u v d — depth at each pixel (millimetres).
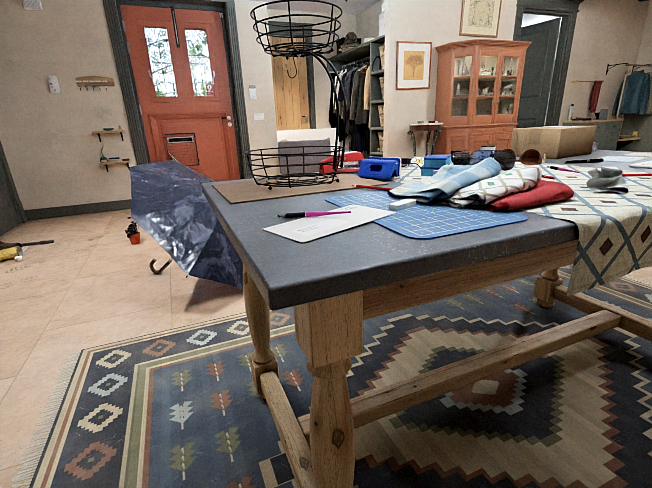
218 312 1924
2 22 3611
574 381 1318
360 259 454
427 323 1729
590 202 684
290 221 633
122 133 4286
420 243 503
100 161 4194
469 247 486
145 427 1195
